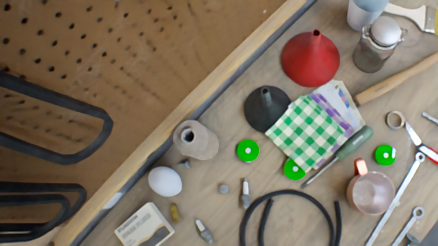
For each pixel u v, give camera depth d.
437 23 0.857
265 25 0.762
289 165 0.731
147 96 0.527
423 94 0.804
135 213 0.665
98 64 0.374
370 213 0.652
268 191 0.723
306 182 0.726
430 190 0.733
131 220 0.659
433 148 0.763
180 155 0.738
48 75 0.311
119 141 0.544
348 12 0.812
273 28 0.762
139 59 0.441
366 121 0.779
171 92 0.590
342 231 0.700
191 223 0.693
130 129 0.551
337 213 0.704
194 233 0.686
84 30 0.318
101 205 0.629
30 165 0.368
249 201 0.698
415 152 0.759
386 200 0.669
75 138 0.426
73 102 0.327
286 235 0.694
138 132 0.584
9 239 0.337
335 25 0.852
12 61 0.257
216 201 0.711
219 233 0.689
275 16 0.770
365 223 0.707
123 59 0.410
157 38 0.444
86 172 0.511
